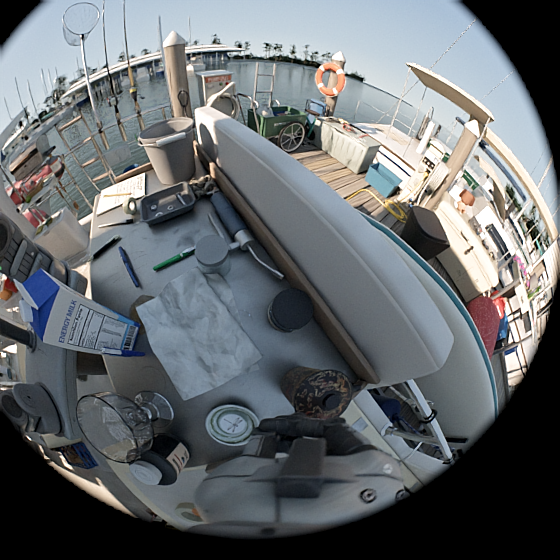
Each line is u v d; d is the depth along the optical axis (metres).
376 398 0.506
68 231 1.086
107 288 0.343
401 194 1.785
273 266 0.408
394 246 0.587
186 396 0.223
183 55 1.141
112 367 0.231
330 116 2.616
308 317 0.281
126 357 0.254
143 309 0.315
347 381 0.160
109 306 0.317
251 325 0.326
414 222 1.094
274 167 0.311
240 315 0.338
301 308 0.291
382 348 0.199
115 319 0.227
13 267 0.136
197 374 0.256
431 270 0.468
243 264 0.409
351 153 2.080
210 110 0.532
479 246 0.765
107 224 0.455
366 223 0.233
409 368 0.144
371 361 0.230
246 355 0.271
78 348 0.133
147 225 0.468
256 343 0.303
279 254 0.366
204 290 0.338
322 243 0.268
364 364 0.218
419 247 1.119
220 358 0.265
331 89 2.172
